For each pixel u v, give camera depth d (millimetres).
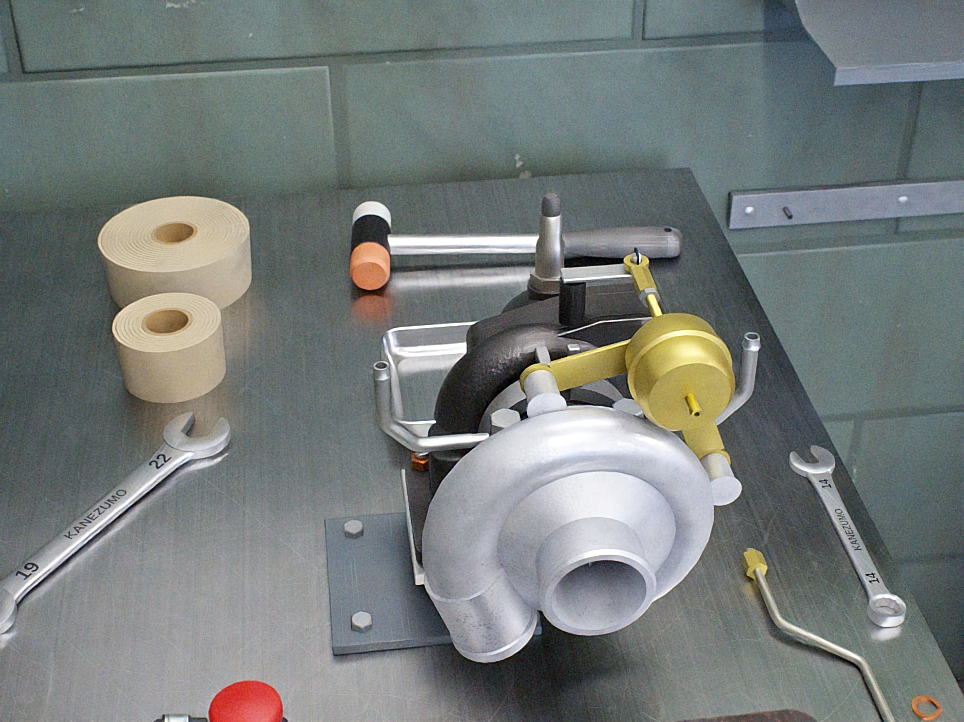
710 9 1441
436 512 804
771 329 1241
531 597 845
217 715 671
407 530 1025
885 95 1523
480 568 813
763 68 1486
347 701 909
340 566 996
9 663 936
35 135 1423
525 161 1511
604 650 943
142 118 1428
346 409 1152
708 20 1447
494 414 852
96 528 1030
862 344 1706
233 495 1069
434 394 1161
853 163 1565
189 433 1128
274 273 1317
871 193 1573
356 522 1024
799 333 1685
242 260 1271
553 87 1468
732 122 1517
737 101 1504
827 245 1622
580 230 1332
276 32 1396
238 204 1420
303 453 1108
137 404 1159
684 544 835
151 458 1092
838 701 908
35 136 1424
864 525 1040
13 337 1236
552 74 1460
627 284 918
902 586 990
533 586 831
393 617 957
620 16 1432
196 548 1023
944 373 1748
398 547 1011
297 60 1417
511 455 781
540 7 1416
